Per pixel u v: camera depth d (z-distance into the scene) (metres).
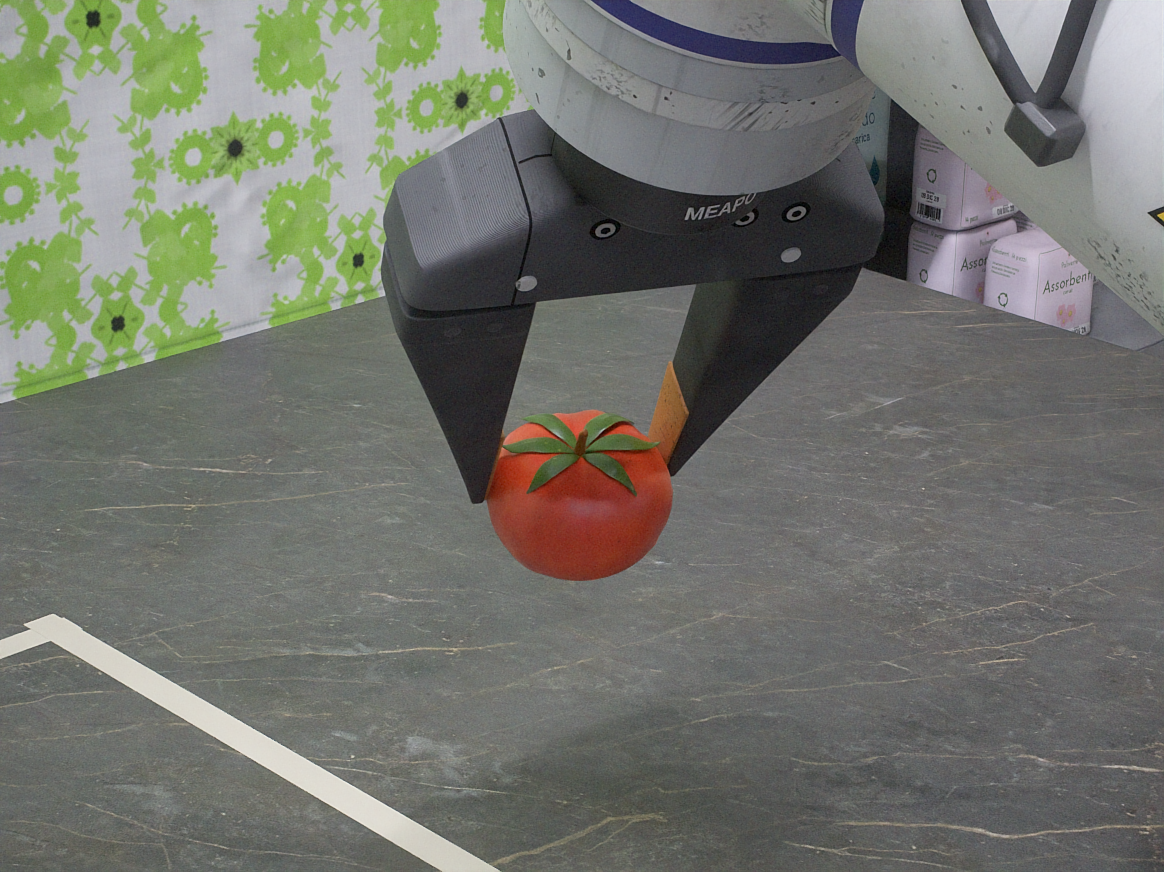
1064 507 1.052
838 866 0.772
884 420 1.143
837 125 0.551
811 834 0.790
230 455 1.075
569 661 0.899
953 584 0.974
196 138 1.165
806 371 1.202
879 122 2.288
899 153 2.433
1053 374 1.211
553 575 0.717
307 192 1.228
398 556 0.981
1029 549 1.009
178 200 1.168
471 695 0.872
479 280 0.602
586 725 0.854
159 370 1.172
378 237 1.274
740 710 0.868
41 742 0.829
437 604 0.941
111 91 1.120
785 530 1.019
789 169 0.553
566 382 1.176
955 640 0.927
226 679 0.877
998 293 2.047
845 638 0.925
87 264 1.138
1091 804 0.814
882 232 2.339
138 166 1.144
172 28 1.135
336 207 1.246
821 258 0.641
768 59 0.509
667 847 0.779
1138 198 0.425
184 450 1.079
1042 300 2.033
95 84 1.112
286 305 1.240
